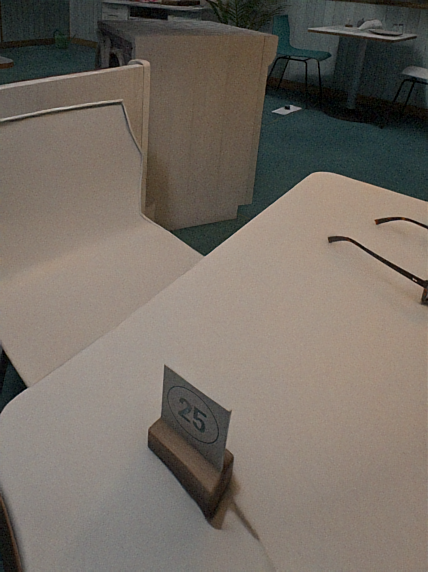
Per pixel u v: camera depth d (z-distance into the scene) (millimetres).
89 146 981
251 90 1832
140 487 283
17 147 867
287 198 703
